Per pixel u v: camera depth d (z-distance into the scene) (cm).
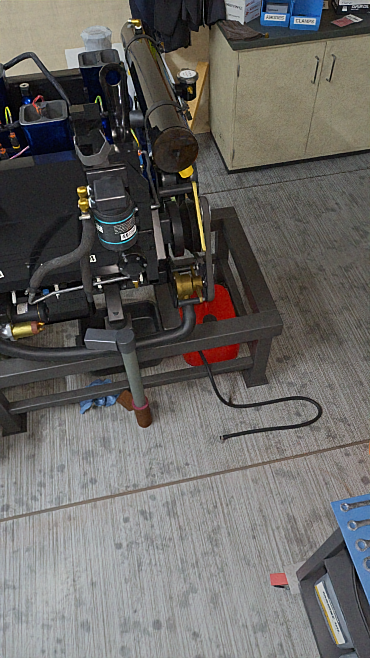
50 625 155.7
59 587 162.5
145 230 119.3
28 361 166.6
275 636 151.7
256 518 174.1
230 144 281.4
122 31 145.4
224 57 259.6
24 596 161.2
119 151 116.4
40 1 254.0
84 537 172.2
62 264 116.0
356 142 298.9
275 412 200.2
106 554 168.4
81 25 267.0
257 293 182.5
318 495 178.4
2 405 179.6
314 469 184.6
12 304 166.2
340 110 278.3
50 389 210.9
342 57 252.9
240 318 175.1
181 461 188.5
